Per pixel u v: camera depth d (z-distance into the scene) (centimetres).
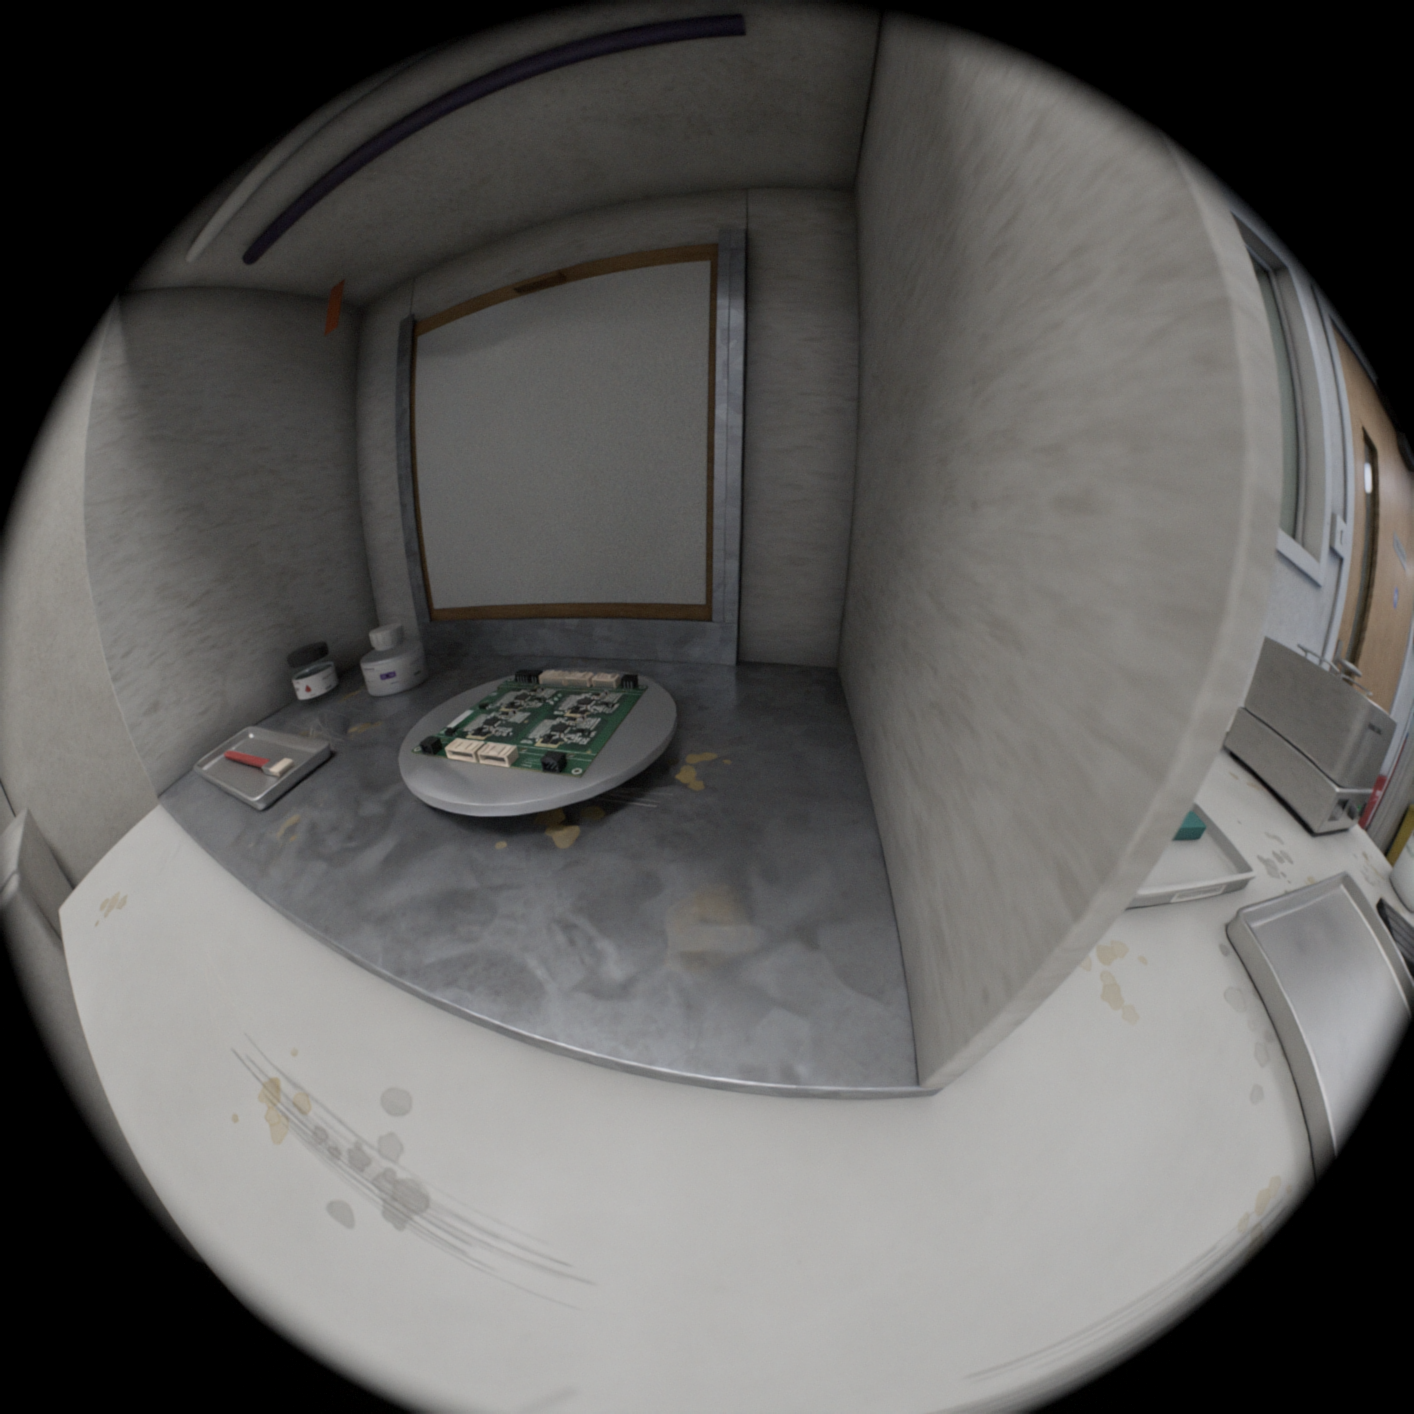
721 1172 9.6
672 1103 11.9
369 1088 9.8
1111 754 6.1
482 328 31.1
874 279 21.0
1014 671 10.1
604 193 21.0
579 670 38.4
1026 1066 11.6
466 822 23.2
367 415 37.4
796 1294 5.4
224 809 20.5
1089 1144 7.6
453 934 16.3
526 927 17.2
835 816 24.8
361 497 43.6
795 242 25.1
